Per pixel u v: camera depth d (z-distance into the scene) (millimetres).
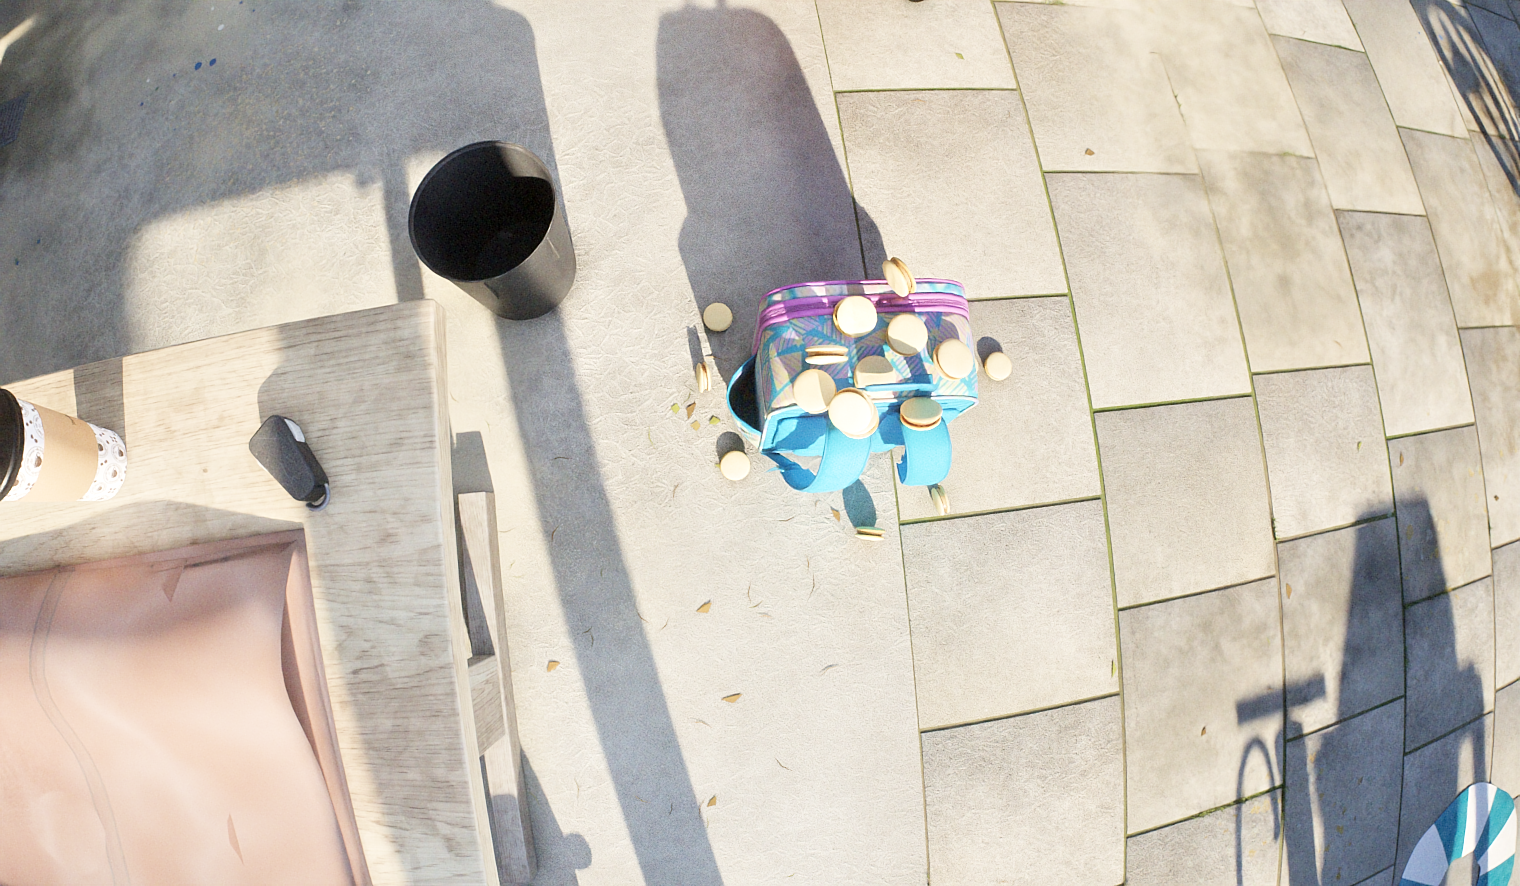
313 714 483
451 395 1291
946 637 1235
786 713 1219
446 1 1411
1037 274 1322
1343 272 1330
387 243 1333
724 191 1342
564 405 1289
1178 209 1343
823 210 1337
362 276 1324
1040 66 1386
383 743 485
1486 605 1223
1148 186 1350
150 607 455
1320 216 1348
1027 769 1201
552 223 1053
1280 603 1240
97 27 1441
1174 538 1255
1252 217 1344
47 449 411
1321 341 1308
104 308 1323
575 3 1405
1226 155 1363
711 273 1321
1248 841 1170
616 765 1207
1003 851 1181
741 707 1221
